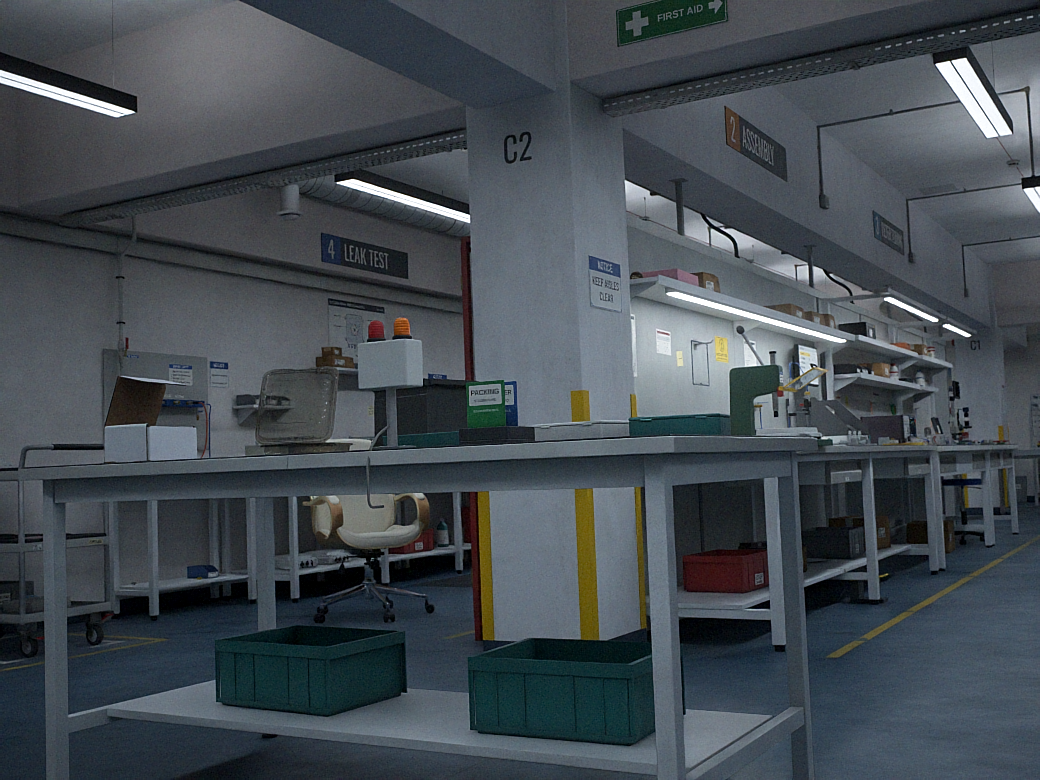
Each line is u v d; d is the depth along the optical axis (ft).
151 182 19.893
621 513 16.023
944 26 14.012
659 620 6.969
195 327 25.484
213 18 18.898
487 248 16.061
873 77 23.657
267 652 9.714
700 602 16.654
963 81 17.126
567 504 15.287
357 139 17.819
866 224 30.284
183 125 19.151
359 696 9.670
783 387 17.611
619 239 16.561
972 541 34.068
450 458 7.609
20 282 21.736
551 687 8.293
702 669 14.794
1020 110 26.336
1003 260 47.095
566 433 8.838
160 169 19.383
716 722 8.635
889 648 15.836
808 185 25.827
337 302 29.756
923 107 25.535
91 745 11.782
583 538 15.138
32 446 17.913
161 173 19.384
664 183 20.959
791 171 24.772
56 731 9.641
